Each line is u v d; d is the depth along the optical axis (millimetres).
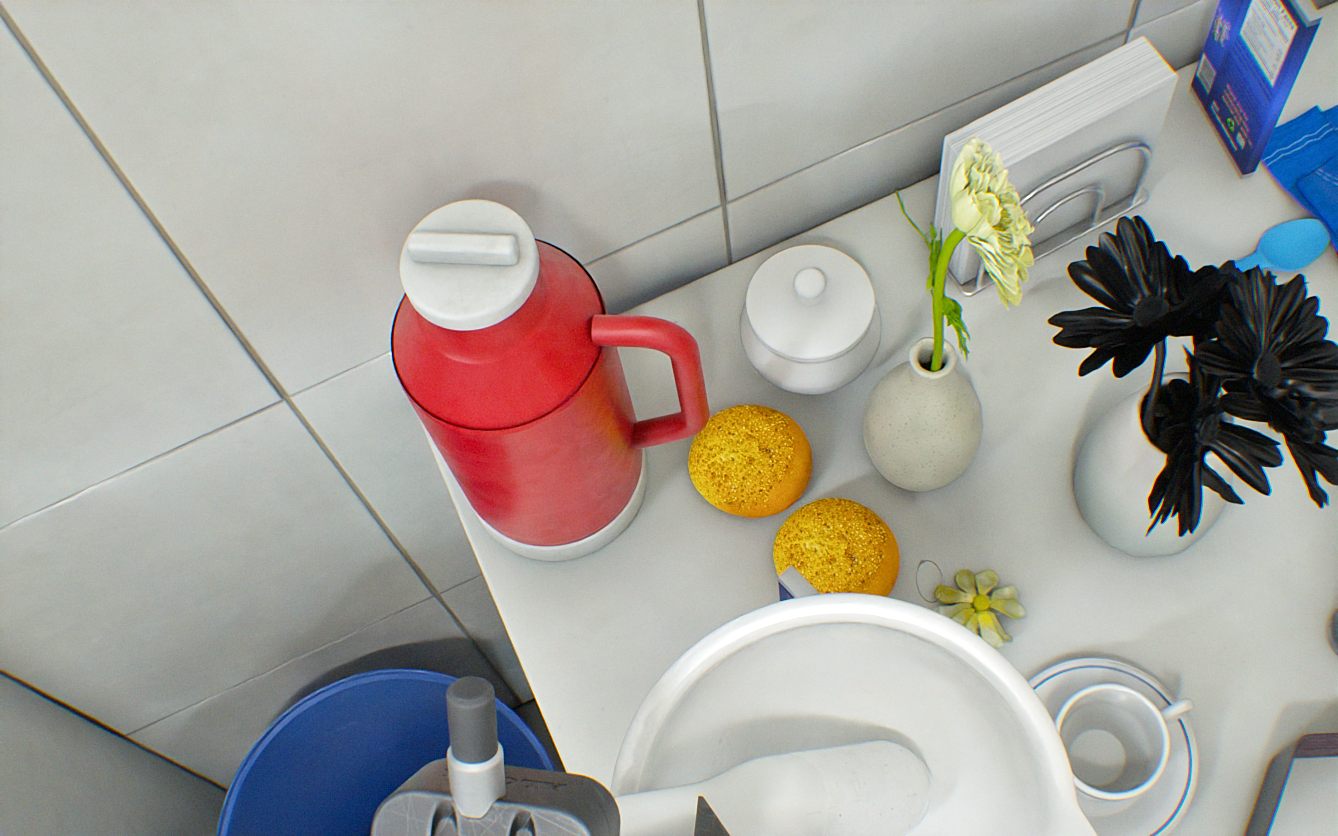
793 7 811
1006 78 967
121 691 1192
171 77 662
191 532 1021
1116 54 888
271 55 678
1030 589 892
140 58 644
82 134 666
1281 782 782
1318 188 963
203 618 1142
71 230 716
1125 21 968
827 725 540
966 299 974
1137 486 821
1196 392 726
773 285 909
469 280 696
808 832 480
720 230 980
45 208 695
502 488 819
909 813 505
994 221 647
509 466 788
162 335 820
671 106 842
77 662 1115
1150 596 883
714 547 923
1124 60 885
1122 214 985
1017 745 485
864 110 929
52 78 632
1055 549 900
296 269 823
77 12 607
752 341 920
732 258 1019
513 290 693
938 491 923
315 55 690
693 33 795
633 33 774
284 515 1057
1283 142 993
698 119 864
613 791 476
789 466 909
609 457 839
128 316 792
